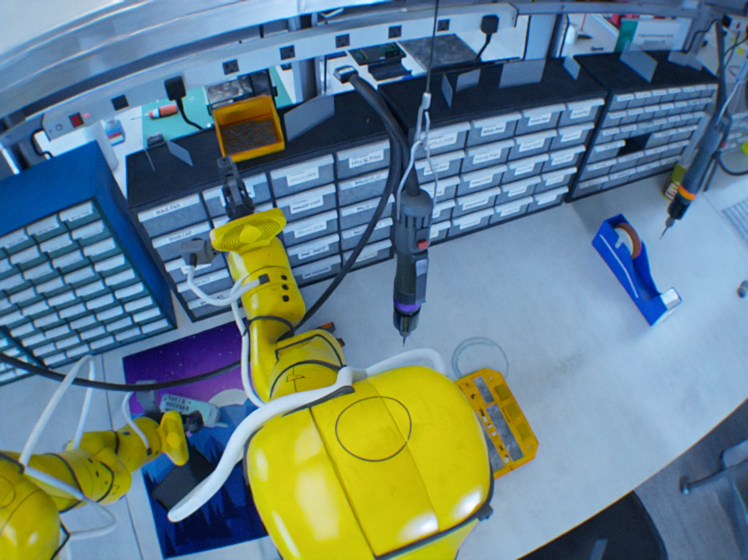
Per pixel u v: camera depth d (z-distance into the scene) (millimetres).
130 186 774
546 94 925
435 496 185
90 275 815
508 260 1176
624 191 1321
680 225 1254
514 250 1193
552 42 1018
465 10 815
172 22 325
